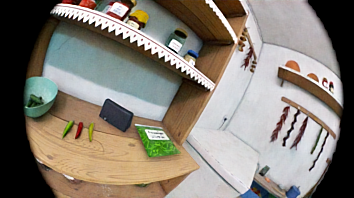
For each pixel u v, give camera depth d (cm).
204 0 23.0
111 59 35.3
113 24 14.6
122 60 38.7
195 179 45.9
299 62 63.5
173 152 37.5
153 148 32.6
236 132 122.8
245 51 91.6
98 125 28.3
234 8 37.5
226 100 105.3
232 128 129.1
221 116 114.2
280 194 28.6
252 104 116.9
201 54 56.8
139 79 47.6
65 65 20.2
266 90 105.0
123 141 30.4
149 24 37.3
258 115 106.5
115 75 39.6
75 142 14.8
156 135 40.6
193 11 32.4
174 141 50.3
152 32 40.2
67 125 15.0
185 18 40.3
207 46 55.0
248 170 41.2
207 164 45.9
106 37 29.1
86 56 26.8
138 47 29.5
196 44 56.6
